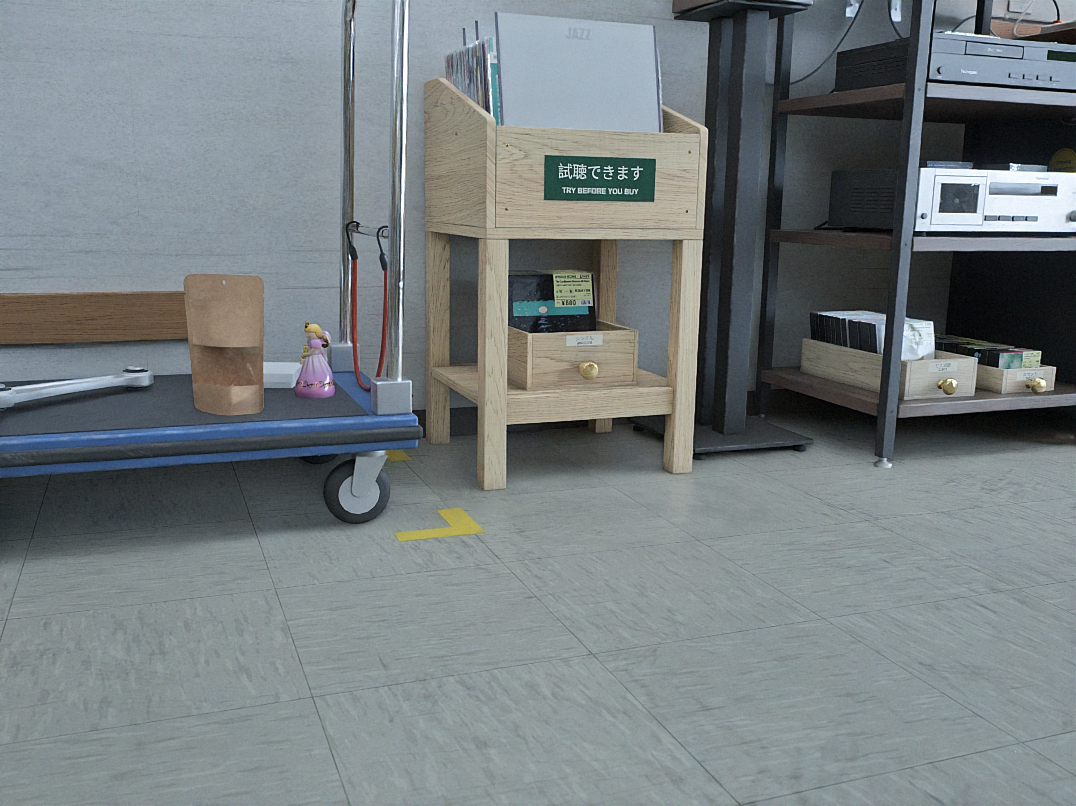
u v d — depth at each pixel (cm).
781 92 218.4
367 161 196.9
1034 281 231.0
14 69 173.1
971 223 195.3
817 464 196.0
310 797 85.0
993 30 239.5
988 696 104.6
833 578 136.7
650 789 87.0
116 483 174.8
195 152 185.7
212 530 151.5
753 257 201.6
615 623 120.9
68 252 181.4
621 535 152.6
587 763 90.9
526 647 114.0
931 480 186.1
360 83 193.7
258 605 124.3
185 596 126.6
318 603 125.2
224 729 95.5
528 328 193.0
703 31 216.7
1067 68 196.5
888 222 198.0
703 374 213.3
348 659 110.3
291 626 118.4
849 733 96.8
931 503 171.8
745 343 204.7
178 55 181.7
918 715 100.5
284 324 197.2
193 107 184.2
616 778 88.6
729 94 198.2
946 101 188.5
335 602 125.6
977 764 91.8
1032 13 246.2
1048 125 225.2
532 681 106.1
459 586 131.5
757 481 183.3
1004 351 210.7
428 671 107.9
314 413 150.8
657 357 227.6
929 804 85.6
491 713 99.3
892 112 213.3
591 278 198.0
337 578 133.5
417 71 197.0
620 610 124.8
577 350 181.4
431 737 94.7
